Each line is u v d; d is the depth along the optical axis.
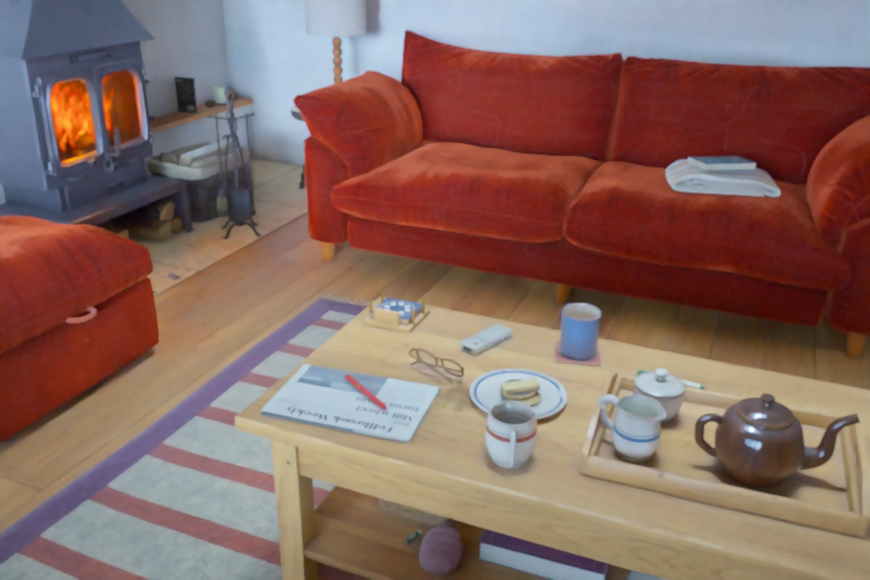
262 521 1.905
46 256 2.228
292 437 1.457
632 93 3.329
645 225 2.761
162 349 2.690
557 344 1.772
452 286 3.208
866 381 2.563
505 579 1.567
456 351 1.746
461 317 1.900
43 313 2.146
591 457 1.338
